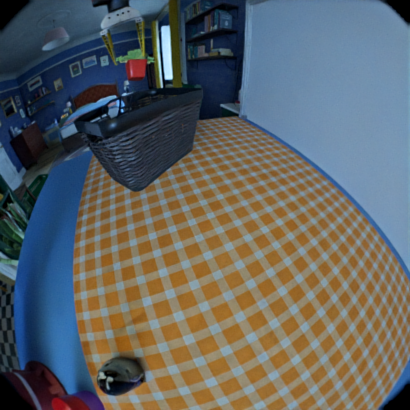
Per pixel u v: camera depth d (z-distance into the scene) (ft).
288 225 1.296
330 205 1.450
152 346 0.684
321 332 0.673
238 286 0.972
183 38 6.012
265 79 2.165
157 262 1.086
